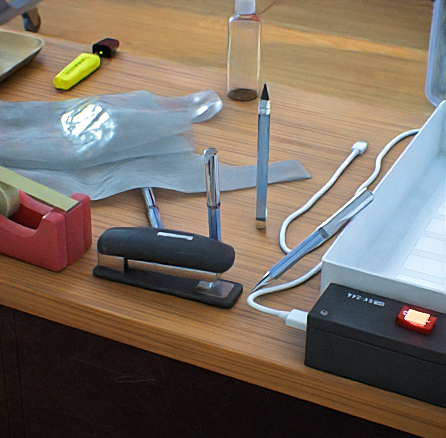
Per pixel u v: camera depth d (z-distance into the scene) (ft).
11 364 3.733
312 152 4.265
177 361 3.408
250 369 3.280
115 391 3.579
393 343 3.058
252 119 4.483
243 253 3.697
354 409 3.181
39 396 3.744
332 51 12.493
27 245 3.594
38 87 4.701
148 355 3.448
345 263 3.482
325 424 3.269
